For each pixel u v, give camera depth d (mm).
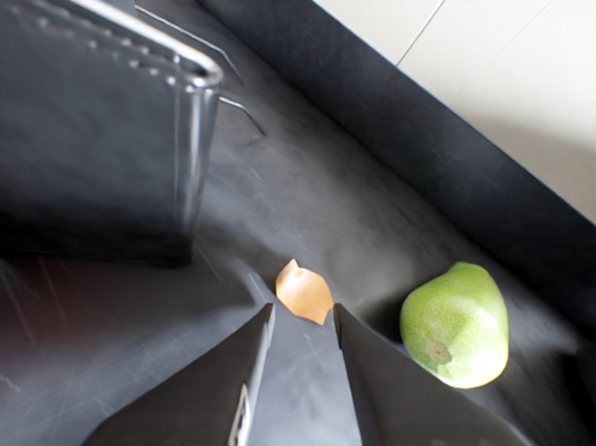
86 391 72
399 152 375
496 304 141
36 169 53
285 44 390
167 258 99
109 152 50
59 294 83
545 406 188
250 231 147
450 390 54
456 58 295
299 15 355
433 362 114
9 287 78
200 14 407
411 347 126
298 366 109
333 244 182
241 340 77
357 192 267
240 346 73
